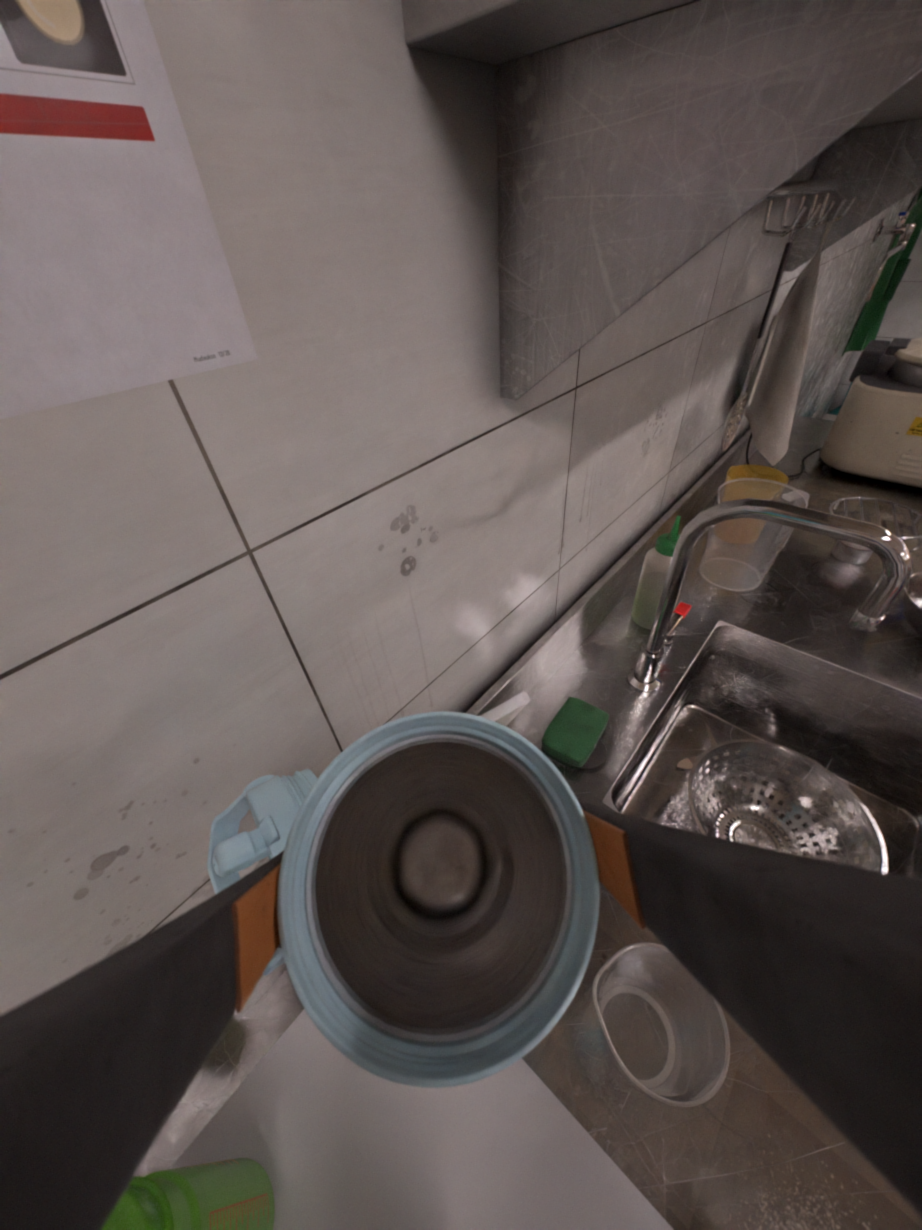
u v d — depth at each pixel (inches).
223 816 11.59
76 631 9.04
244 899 3.81
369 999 4.86
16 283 6.64
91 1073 2.12
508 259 13.22
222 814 11.61
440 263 11.97
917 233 79.13
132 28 6.51
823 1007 2.02
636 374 23.48
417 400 13.24
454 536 17.24
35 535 7.98
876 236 61.56
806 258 34.44
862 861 25.60
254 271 8.87
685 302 24.47
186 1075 2.82
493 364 15.06
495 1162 14.31
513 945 6.38
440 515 16.12
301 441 11.03
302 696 14.54
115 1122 2.22
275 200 8.67
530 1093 15.38
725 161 9.26
